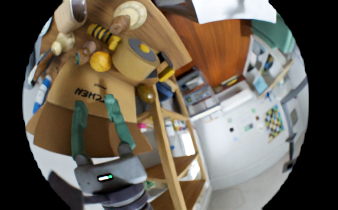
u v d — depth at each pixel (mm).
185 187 473
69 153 60
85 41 131
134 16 104
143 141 230
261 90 1195
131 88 343
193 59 1181
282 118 767
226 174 1347
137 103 796
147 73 174
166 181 262
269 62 613
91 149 103
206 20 150
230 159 1464
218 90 2127
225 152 1609
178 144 1088
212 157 1748
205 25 697
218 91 2122
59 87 98
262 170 717
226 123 1805
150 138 730
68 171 118
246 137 1392
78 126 78
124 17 59
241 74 1792
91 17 84
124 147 88
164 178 283
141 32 179
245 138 1401
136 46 145
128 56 128
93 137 127
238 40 855
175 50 257
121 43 124
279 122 817
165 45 233
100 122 176
